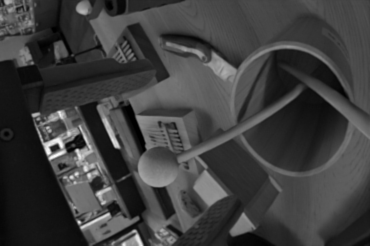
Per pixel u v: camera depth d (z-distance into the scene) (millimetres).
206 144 121
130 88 116
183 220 488
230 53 205
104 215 4115
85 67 94
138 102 512
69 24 3488
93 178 3763
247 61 93
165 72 345
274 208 170
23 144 51
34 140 52
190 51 246
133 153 1752
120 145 2277
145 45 352
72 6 2949
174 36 274
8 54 4375
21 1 2811
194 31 249
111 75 96
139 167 138
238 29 180
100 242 3874
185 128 309
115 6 200
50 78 83
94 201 2230
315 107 99
